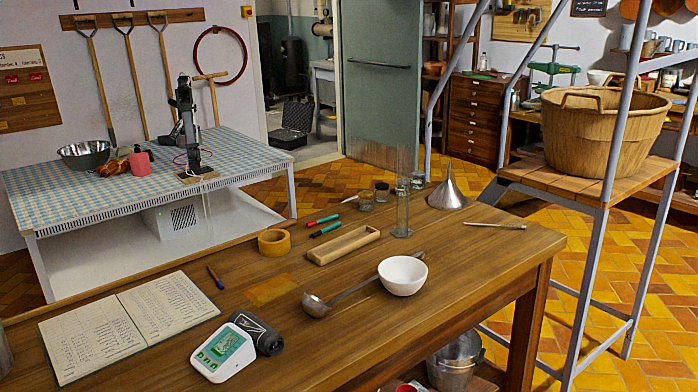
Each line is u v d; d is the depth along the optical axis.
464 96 4.570
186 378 1.057
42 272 2.237
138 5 3.413
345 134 4.928
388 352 1.161
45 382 1.059
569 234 3.373
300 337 1.168
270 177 4.537
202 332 1.197
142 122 3.599
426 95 5.027
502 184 1.846
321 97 6.795
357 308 1.266
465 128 4.664
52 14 3.122
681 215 3.585
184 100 2.610
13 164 3.241
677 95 3.371
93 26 3.262
